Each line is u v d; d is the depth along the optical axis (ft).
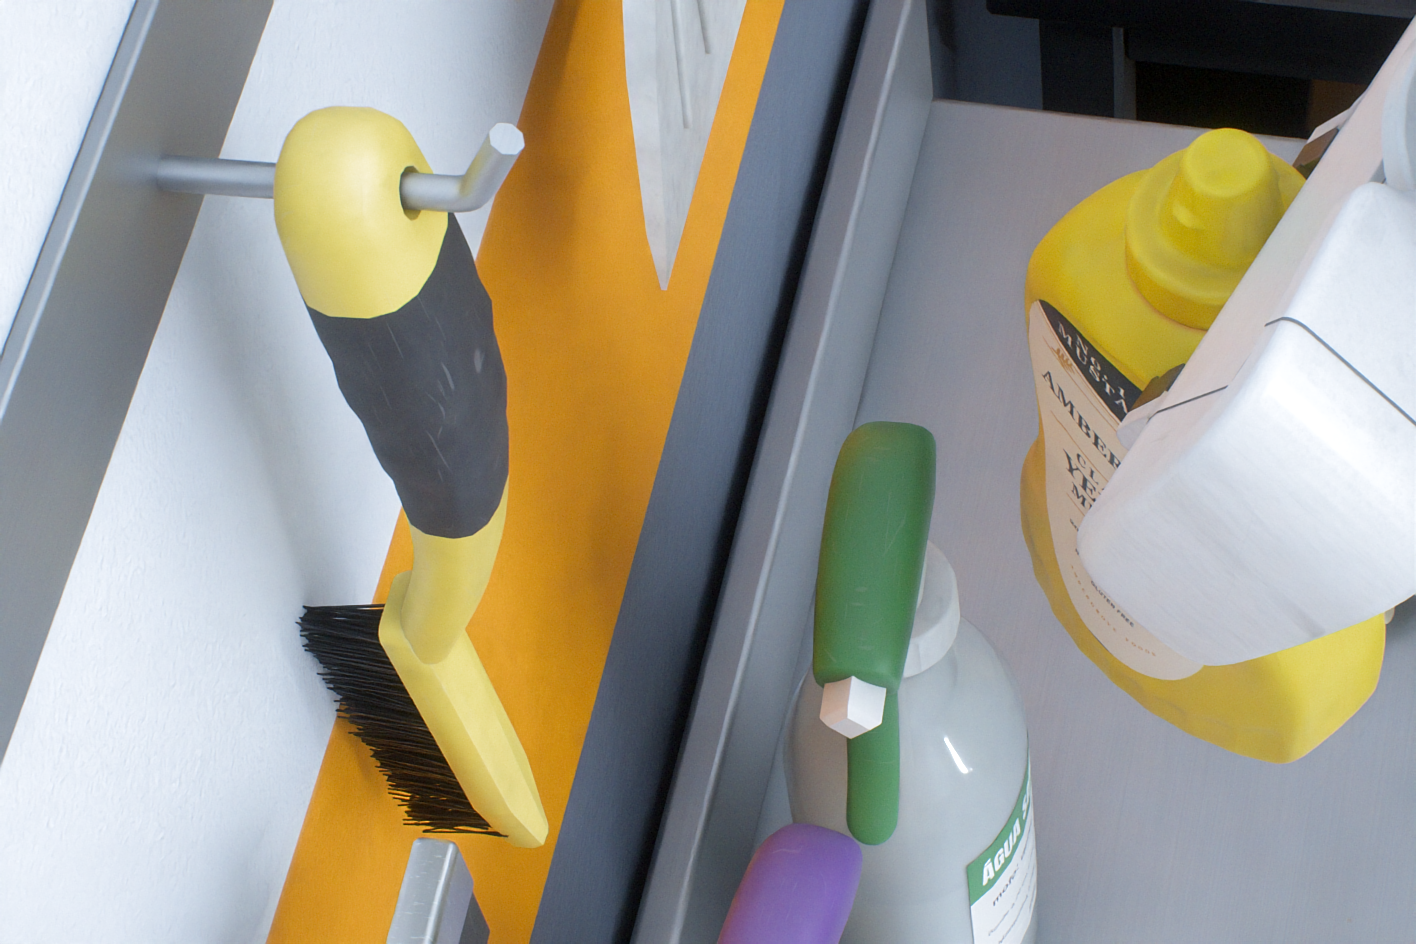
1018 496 4.016
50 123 1.984
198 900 2.376
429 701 2.502
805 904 2.932
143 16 2.068
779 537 3.754
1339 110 5.599
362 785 2.690
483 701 2.550
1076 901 3.760
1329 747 3.822
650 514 3.468
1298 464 2.277
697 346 3.569
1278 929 3.722
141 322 2.112
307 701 2.540
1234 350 2.440
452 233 2.132
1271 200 2.616
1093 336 2.722
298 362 2.430
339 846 2.655
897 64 4.054
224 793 2.398
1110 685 3.885
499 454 2.276
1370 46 4.362
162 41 2.088
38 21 1.951
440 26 2.636
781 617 3.813
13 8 1.918
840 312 3.913
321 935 2.640
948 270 4.180
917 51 4.161
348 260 2.063
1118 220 2.742
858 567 3.091
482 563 2.340
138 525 2.187
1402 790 3.788
